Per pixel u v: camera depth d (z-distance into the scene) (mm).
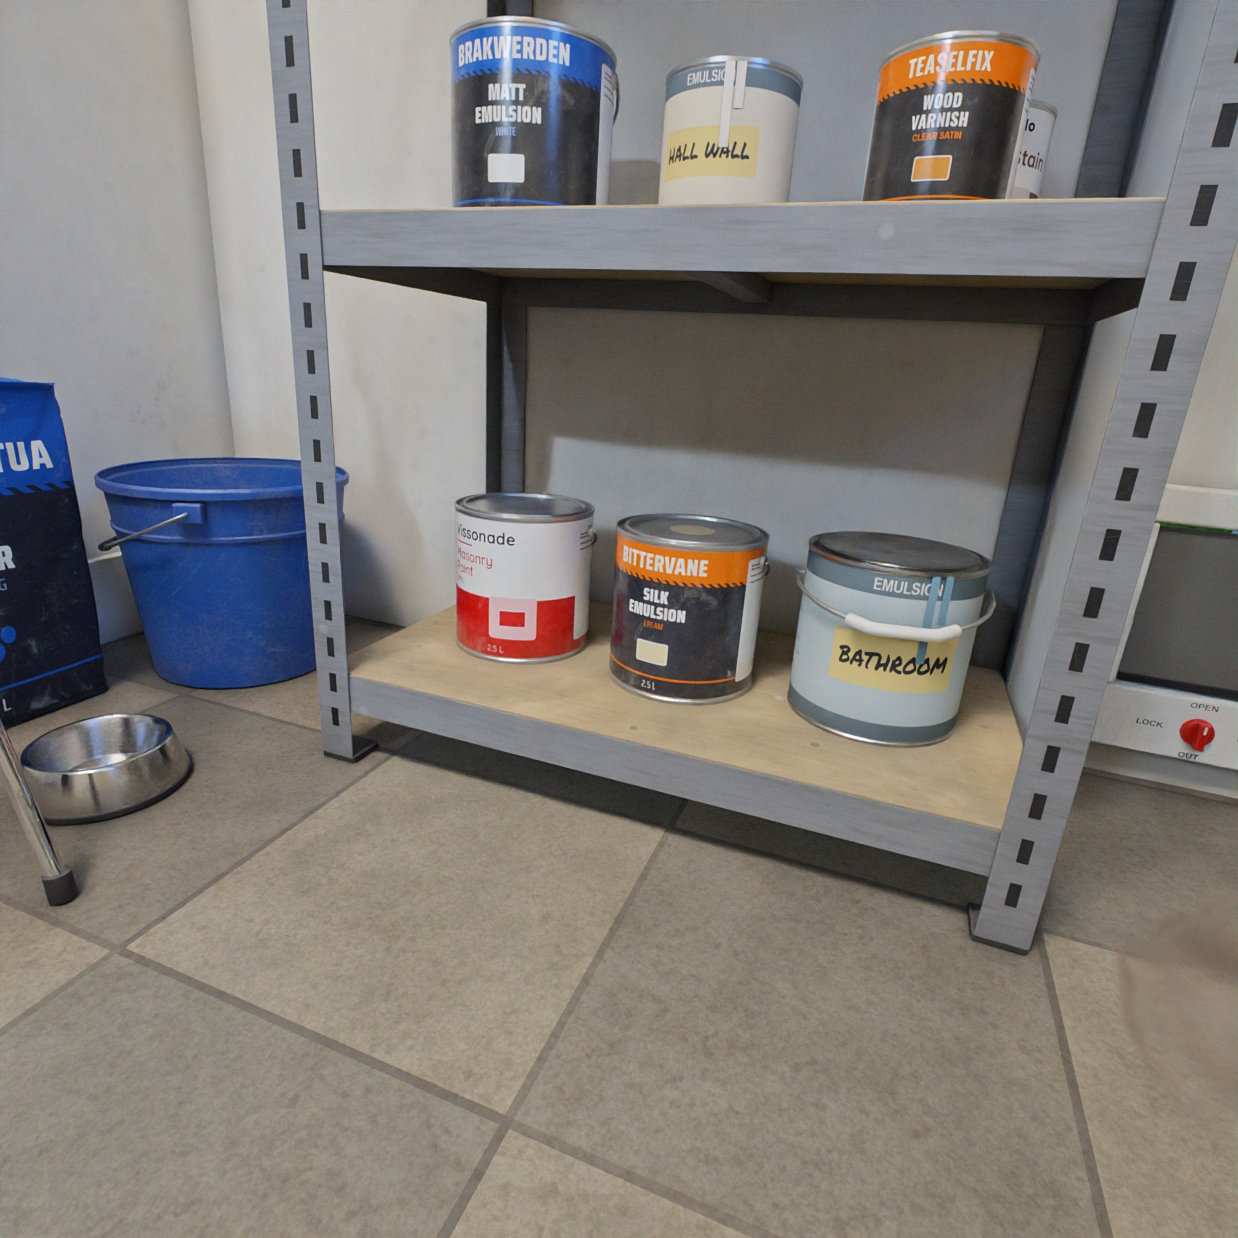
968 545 821
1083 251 425
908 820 558
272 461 1050
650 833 671
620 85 819
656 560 667
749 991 506
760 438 870
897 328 787
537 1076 436
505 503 799
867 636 623
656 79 804
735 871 627
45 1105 403
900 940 561
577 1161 391
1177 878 654
